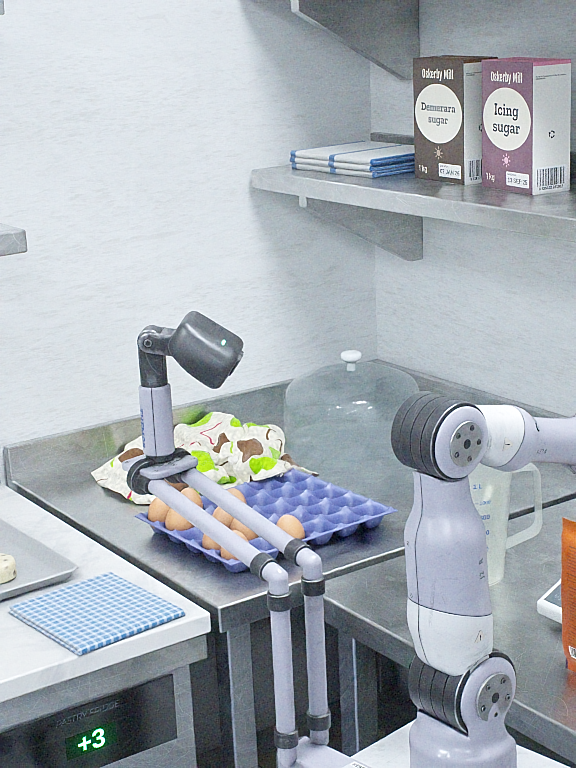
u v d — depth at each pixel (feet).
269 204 8.895
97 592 6.538
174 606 6.356
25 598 6.597
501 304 8.530
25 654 6.046
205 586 6.637
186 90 8.397
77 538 7.280
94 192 8.191
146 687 6.451
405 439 3.788
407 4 8.568
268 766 8.497
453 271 8.832
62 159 8.036
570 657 5.639
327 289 9.289
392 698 9.905
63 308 8.228
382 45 8.524
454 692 3.946
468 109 7.579
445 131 7.715
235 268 8.848
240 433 8.359
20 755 6.144
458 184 7.715
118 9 8.045
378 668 9.930
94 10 7.963
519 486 7.720
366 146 8.637
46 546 7.021
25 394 8.201
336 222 8.599
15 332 8.087
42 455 8.255
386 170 8.134
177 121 8.405
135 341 8.546
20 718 5.936
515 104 7.231
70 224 8.145
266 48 8.652
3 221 7.909
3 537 7.315
